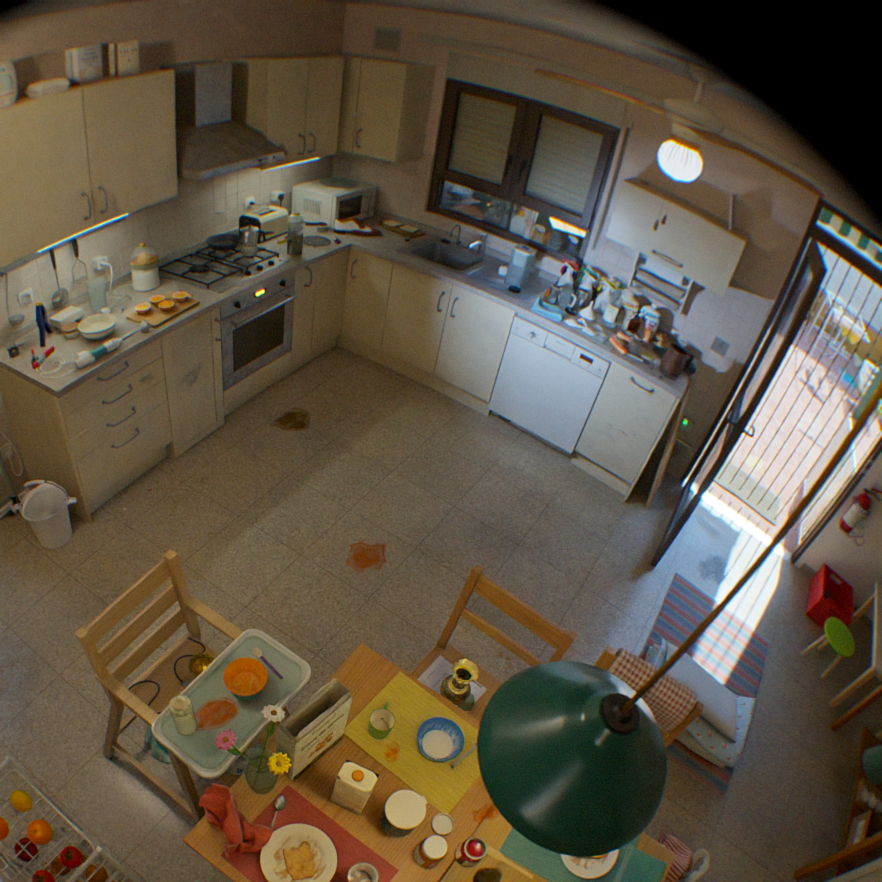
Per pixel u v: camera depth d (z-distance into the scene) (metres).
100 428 2.768
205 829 1.633
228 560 3.053
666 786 2.530
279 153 2.509
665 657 2.656
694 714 1.792
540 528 3.295
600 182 2.546
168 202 2.744
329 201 3.224
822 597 2.971
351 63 2.462
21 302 2.480
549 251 3.130
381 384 3.894
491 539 3.224
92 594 2.911
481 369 3.484
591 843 0.846
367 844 1.635
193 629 2.145
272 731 1.549
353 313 3.750
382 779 1.735
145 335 2.597
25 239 1.973
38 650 2.735
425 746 1.775
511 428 3.748
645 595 3.103
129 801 2.404
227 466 3.400
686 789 2.523
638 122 2.090
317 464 3.441
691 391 3.155
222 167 2.328
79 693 2.637
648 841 1.650
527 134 2.560
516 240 3.209
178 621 2.084
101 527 3.132
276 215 3.143
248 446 3.496
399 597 2.991
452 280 3.096
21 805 1.679
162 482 3.317
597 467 3.505
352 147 2.980
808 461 4.078
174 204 2.788
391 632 2.886
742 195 2.032
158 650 2.772
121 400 2.765
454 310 3.286
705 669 2.871
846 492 2.750
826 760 2.606
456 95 2.579
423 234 3.449
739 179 1.970
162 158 2.176
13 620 2.812
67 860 1.607
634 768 0.824
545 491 3.457
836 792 2.503
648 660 2.753
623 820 0.842
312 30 2.356
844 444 0.374
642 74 1.821
